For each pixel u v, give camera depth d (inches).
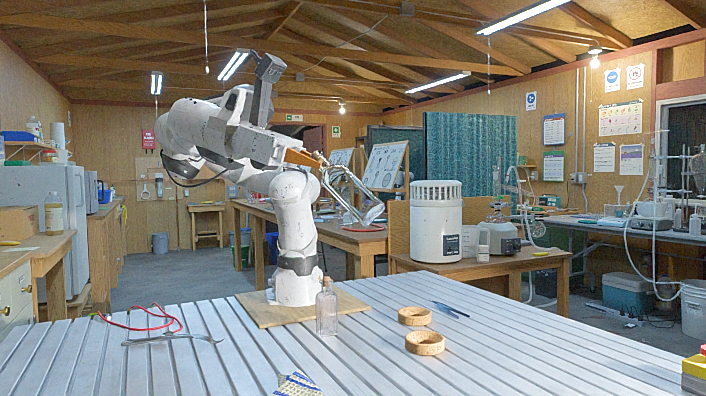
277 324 44.83
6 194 101.61
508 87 213.86
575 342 39.42
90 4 132.29
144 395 31.21
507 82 214.32
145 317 49.61
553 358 36.19
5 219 89.06
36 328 45.23
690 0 134.44
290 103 305.94
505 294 97.24
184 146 42.08
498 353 37.34
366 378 33.23
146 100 267.91
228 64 170.28
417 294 55.36
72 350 39.42
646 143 155.81
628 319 134.81
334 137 317.22
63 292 101.66
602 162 171.13
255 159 29.78
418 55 222.92
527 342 39.66
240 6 173.51
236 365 35.82
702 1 133.60
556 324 44.01
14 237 89.79
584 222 144.59
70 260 107.73
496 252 81.18
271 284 53.13
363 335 41.90
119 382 33.22
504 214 96.78
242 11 192.76
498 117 162.02
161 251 262.98
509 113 213.93
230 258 245.64
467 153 157.16
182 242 277.02
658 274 157.23
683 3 135.84
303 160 28.94
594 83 172.92
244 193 291.47
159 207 270.49
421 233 75.49
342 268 216.05
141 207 266.27
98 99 257.25
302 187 47.63
